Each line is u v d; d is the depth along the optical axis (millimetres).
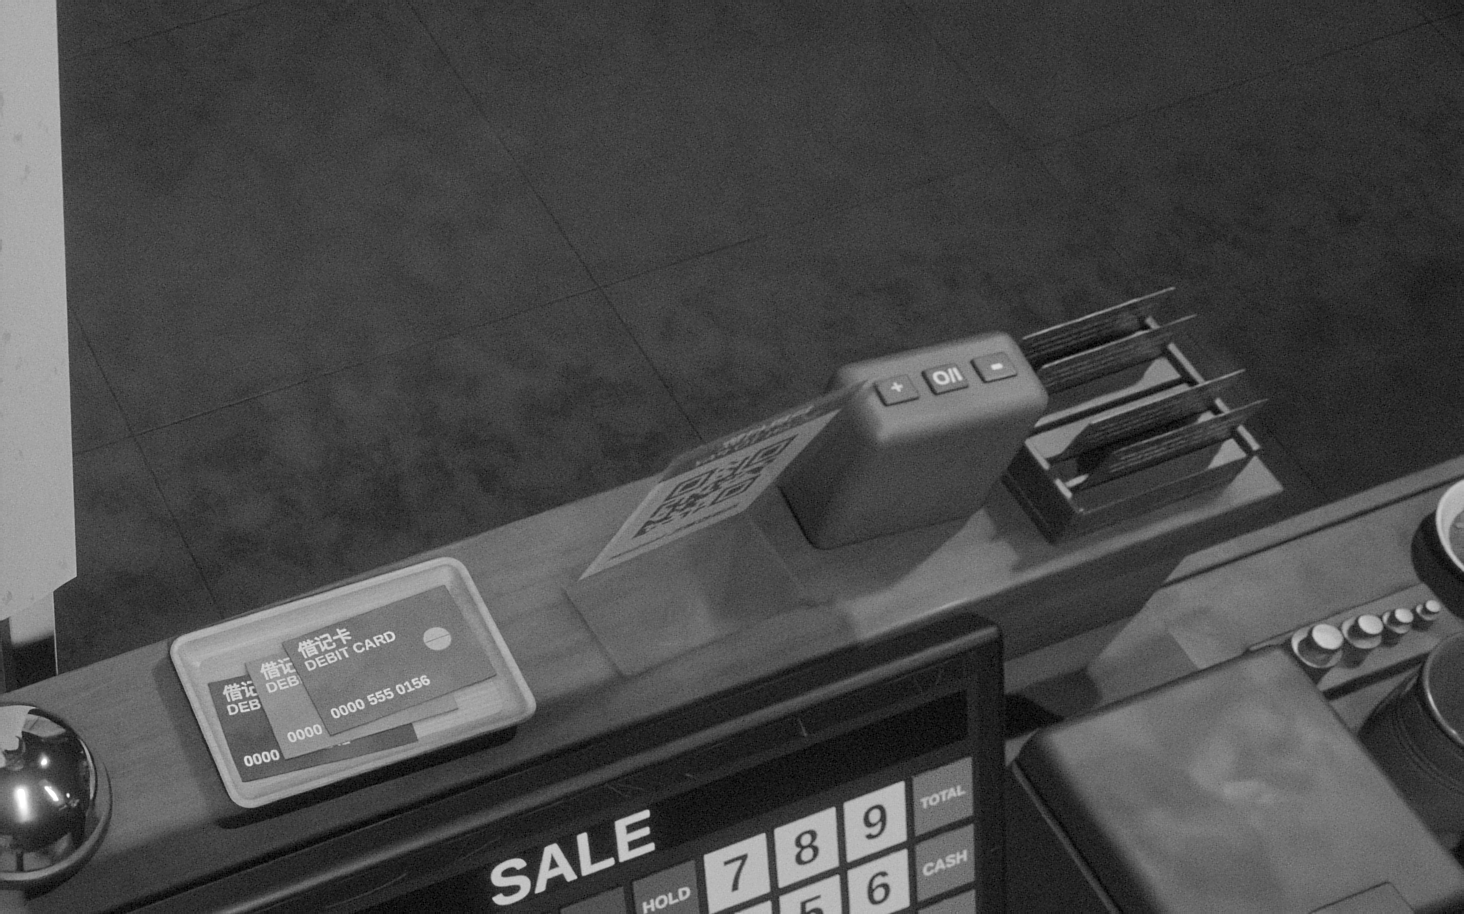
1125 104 2504
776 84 2537
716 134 2496
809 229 2413
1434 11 2572
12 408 1113
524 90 2543
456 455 2257
